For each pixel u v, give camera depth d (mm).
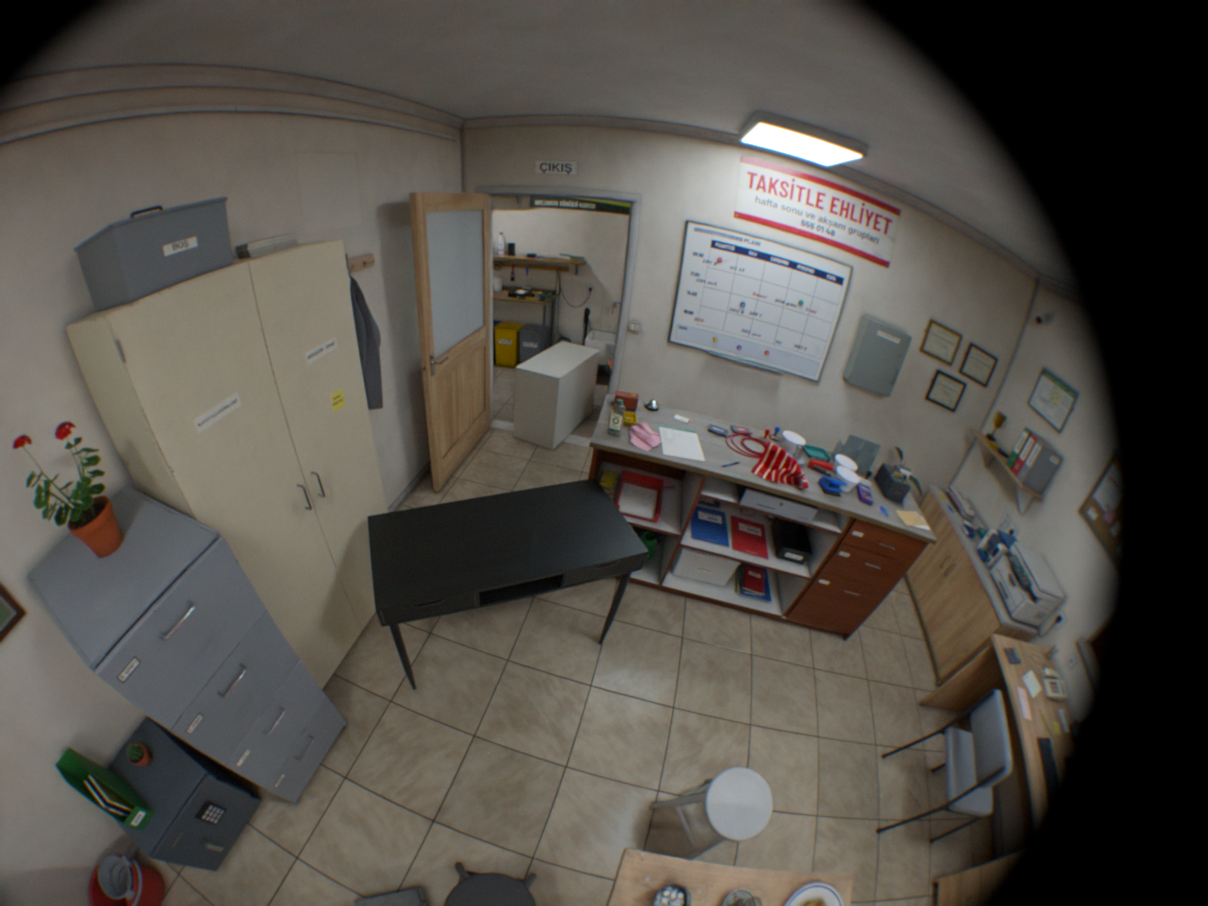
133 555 866
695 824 1375
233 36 554
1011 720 959
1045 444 1010
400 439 2848
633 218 2293
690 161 1887
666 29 632
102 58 359
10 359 625
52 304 693
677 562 2325
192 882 1110
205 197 1012
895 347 1866
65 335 768
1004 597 1189
